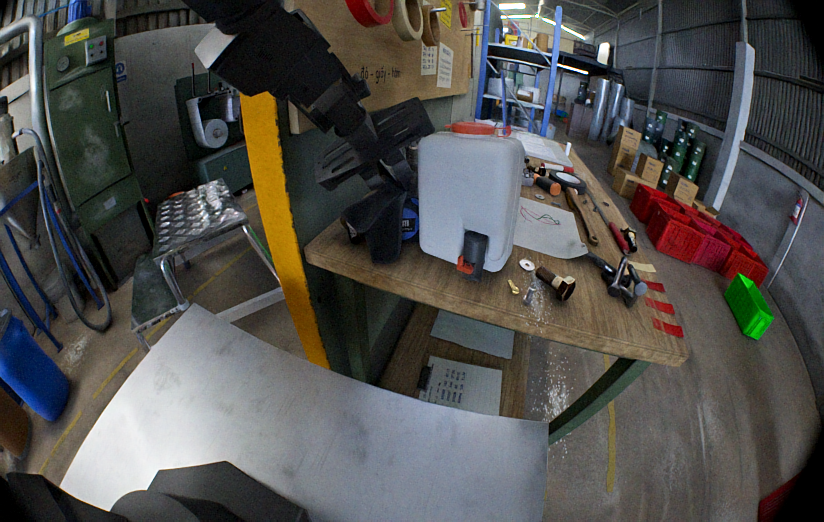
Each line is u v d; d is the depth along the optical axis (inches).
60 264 26.36
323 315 20.07
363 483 6.59
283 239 15.07
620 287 12.51
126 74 47.65
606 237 18.15
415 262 14.97
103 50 25.36
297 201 14.28
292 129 11.95
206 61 4.25
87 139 32.35
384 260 14.32
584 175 31.66
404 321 48.66
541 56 61.80
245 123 11.60
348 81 8.84
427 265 14.79
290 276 16.87
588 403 15.10
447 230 13.36
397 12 12.89
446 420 8.58
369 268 14.43
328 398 9.14
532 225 18.88
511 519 5.26
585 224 18.50
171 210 45.31
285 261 16.20
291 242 14.88
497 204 11.03
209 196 50.28
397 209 14.39
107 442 4.57
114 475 3.62
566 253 15.86
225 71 4.62
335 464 7.06
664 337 9.70
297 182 13.85
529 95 68.58
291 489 6.07
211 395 8.32
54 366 19.66
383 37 15.88
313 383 9.60
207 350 10.04
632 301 11.60
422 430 8.27
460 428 8.29
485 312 12.63
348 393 9.39
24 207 17.19
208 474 5.47
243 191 101.33
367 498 6.16
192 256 61.56
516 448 7.43
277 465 6.69
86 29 17.37
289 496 5.85
